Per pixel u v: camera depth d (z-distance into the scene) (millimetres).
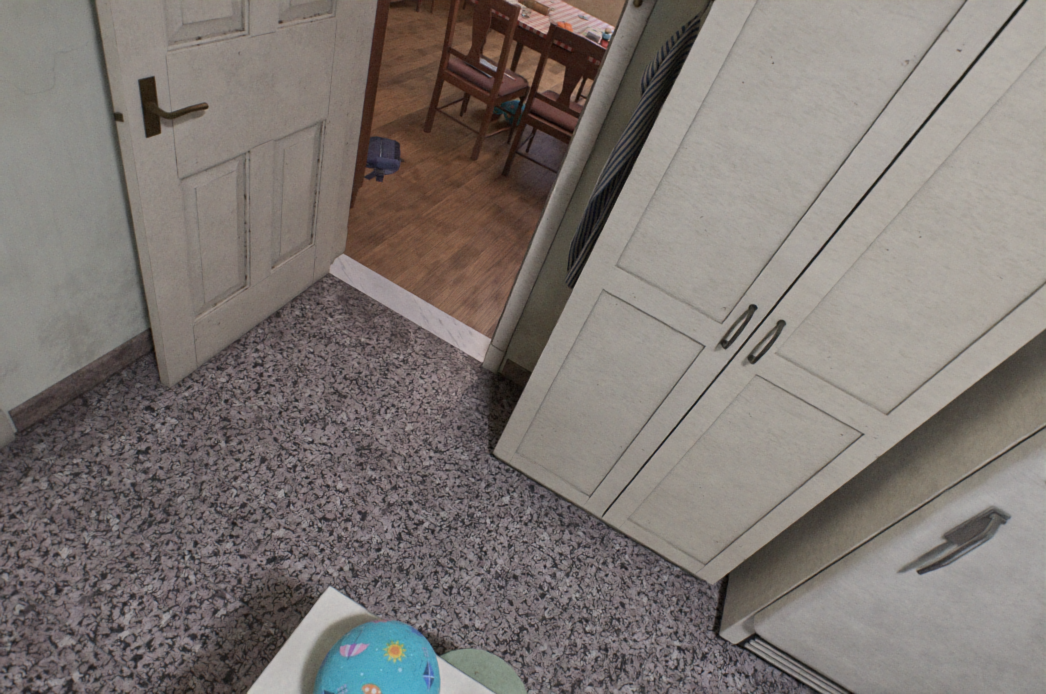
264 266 2101
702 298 1438
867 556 1412
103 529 1604
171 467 1782
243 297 2078
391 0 4896
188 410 1931
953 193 1105
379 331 2454
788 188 1220
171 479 1757
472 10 5944
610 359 1659
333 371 2233
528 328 2308
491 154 3878
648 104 1388
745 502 1747
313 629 932
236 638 1526
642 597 1981
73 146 1424
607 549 2069
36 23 1217
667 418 1681
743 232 1309
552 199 1936
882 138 1096
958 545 1257
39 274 1518
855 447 1482
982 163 1061
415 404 2248
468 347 2555
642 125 1420
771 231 1282
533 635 1777
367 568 1760
